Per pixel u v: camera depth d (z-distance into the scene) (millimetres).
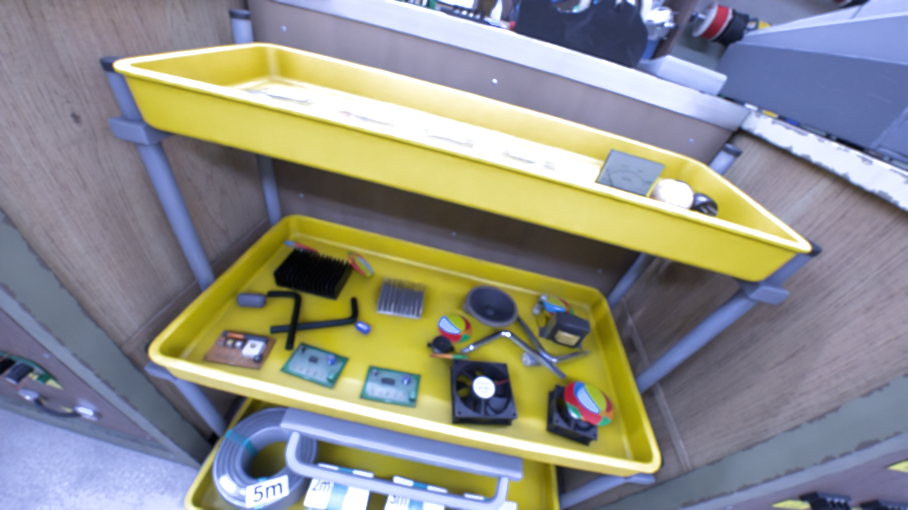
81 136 262
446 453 363
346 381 391
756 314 347
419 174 252
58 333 270
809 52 367
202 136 252
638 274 518
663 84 398
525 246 600
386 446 354
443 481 568
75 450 546
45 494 488
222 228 481
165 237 381
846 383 250
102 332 314
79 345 292
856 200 274
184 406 483
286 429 349
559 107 436
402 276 560
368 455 574
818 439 251
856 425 229
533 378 457
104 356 321
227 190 471
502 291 539
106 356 324
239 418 541
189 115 241
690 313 444
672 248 268
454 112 410
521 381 448
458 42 397
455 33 391
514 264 632
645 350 517
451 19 382
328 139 241
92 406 426
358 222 611
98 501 503
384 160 248
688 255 271
